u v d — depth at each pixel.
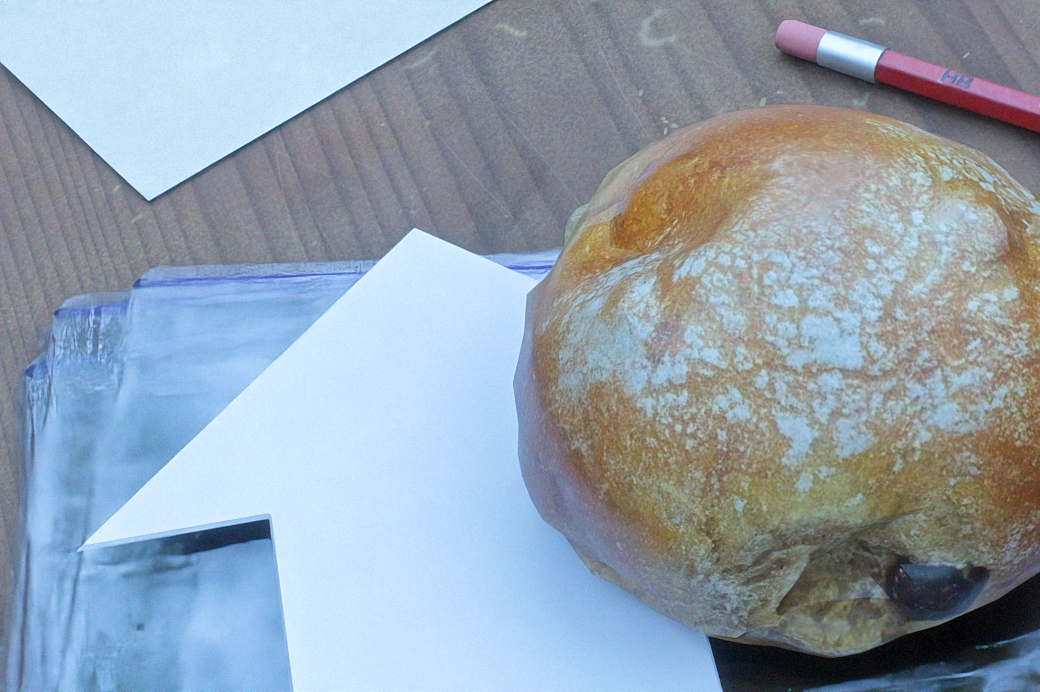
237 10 0.605
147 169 0.573
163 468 0.500
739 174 0.453
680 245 0.451
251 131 0.578
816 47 0.568
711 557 0.441
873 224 0.440
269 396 0.511
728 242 0.440
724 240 0.441
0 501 0.516
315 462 0.498
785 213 0.441
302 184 0.566
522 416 0.464
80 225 0.566
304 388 0.512
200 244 0.558
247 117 0.581
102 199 0.570
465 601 0.472
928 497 0.436
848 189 0.444
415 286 0.528
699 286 0.438
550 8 0.596
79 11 0.610
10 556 0.507
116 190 0.572
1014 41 0.572
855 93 0.566
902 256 0.438
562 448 0.450
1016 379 0.435
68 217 0.568
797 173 0.447
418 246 0.536
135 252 0.558
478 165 0.564
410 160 0.568
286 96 0.584
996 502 0.438
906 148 0.455
